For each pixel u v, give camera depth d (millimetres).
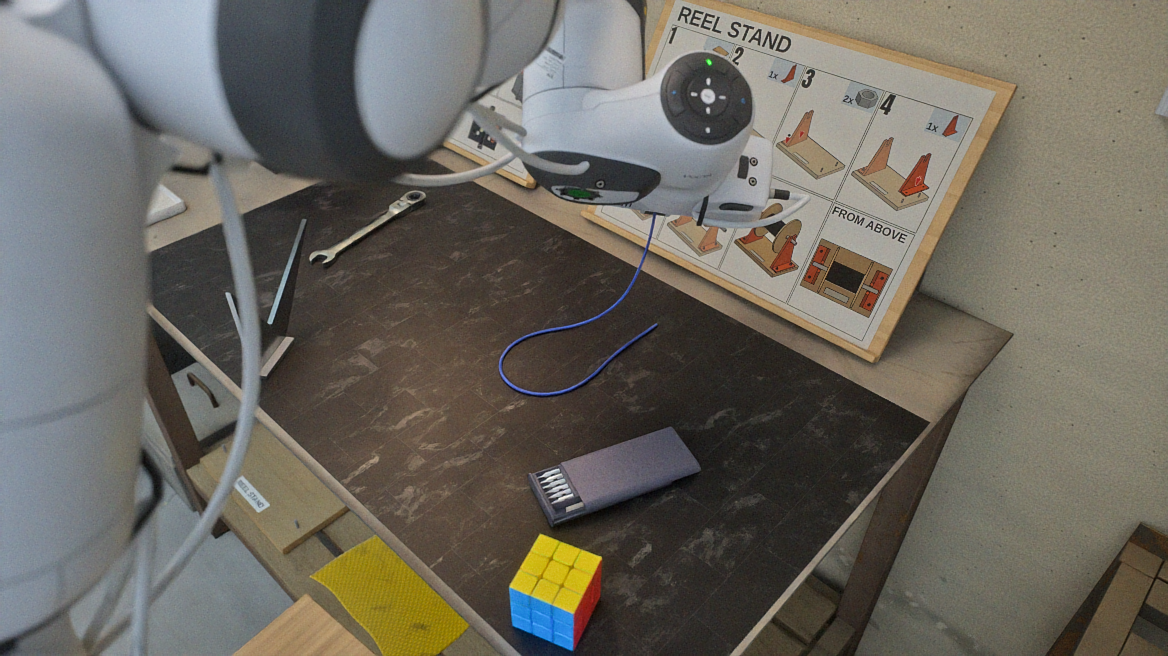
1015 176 903
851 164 936
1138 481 967
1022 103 863
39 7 233
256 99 238
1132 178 824
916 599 1319
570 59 615
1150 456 943
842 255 943
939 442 1063
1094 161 841
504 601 696
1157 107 773
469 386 899
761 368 924
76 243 232
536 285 1042
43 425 241
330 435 842
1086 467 1005
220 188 323
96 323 245
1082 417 979
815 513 768
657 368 923
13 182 214
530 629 668
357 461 815
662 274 1063
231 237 335
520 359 933
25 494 245
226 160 321
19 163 214
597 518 763
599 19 617
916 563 1282
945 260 1008
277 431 846
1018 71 852
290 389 894
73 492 259
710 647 664
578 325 972
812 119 962
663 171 633
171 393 1484
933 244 885
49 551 260
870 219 924
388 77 242
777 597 700
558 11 441
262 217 1164
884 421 861
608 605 693
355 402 879
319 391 891
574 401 881
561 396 887
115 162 242
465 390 894
